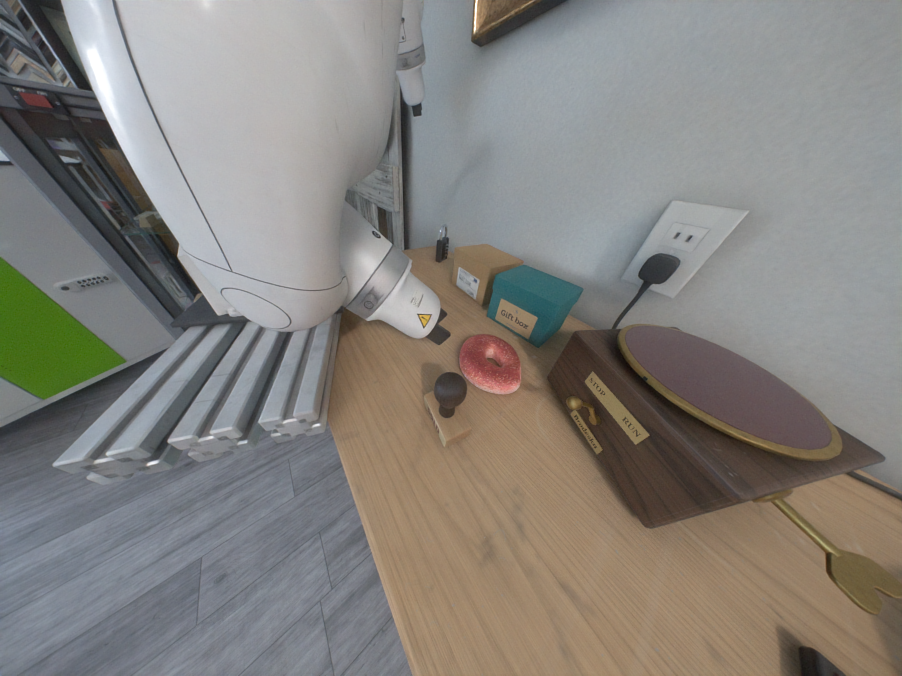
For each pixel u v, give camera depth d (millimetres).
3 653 515
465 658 118
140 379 187
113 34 53
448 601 133
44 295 813
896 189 189
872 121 188
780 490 124
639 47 276
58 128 573
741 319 278
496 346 297
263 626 580
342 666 547
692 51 247
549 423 237
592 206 366
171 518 723
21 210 737
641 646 128
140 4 51
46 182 473
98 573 620
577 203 382
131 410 167
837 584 118
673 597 144
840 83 194
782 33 206
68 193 500
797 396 167
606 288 387
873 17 177
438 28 491
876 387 223
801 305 242
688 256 276
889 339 211
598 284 395
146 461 159
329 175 88
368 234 174
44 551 641
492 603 134
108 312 959
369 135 103
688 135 267
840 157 203
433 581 139
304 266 106
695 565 158
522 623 130
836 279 222
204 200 80
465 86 483
